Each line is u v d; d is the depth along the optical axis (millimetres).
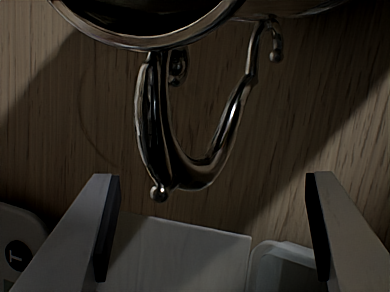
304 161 340
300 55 327
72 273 152
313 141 335
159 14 253
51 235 164
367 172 327
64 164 408
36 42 394
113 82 378
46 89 400
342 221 166
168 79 225
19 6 393
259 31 284
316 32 321
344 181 333
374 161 324
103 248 162
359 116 322
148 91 217
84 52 381
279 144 343
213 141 262
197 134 363
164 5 265
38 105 405
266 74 337
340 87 322
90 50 379
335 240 160
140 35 215
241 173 357
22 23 395
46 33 389
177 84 232
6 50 405
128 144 384
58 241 162
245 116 348
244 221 363
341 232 162
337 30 316
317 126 332
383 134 319
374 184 327
